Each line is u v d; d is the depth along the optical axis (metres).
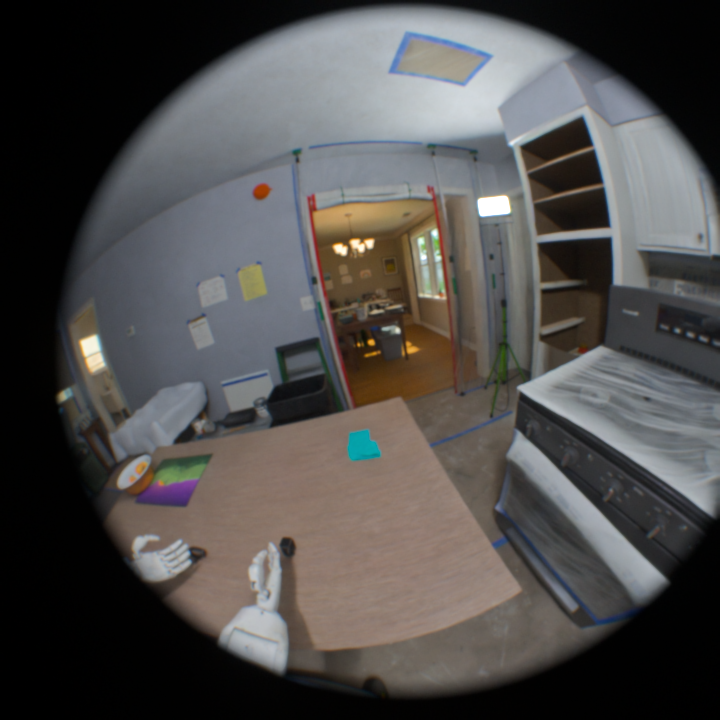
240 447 0.735
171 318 1.286
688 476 0.161
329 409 1.325
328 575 0.300
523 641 0.280
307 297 1.682
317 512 0.469
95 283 0.727
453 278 1.821
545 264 1.259
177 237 1.109
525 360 2.436
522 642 0.277
